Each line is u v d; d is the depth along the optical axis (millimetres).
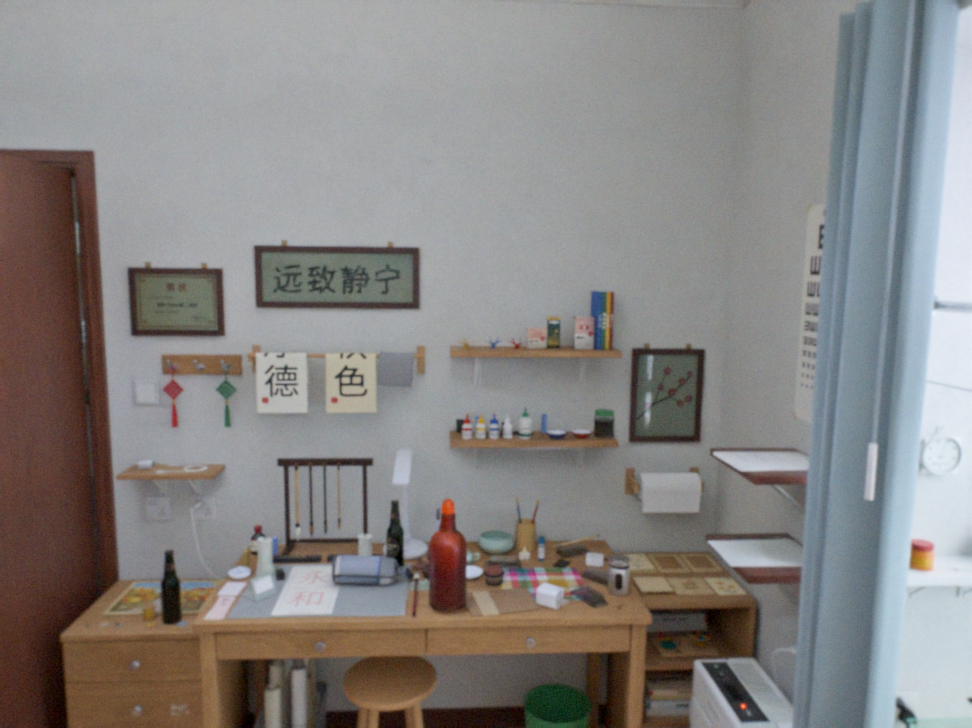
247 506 2569
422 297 2507
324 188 2439
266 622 1989
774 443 2200
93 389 2464
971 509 1760
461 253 2494
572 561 2438
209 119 2388
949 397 1718
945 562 1726
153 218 2419
